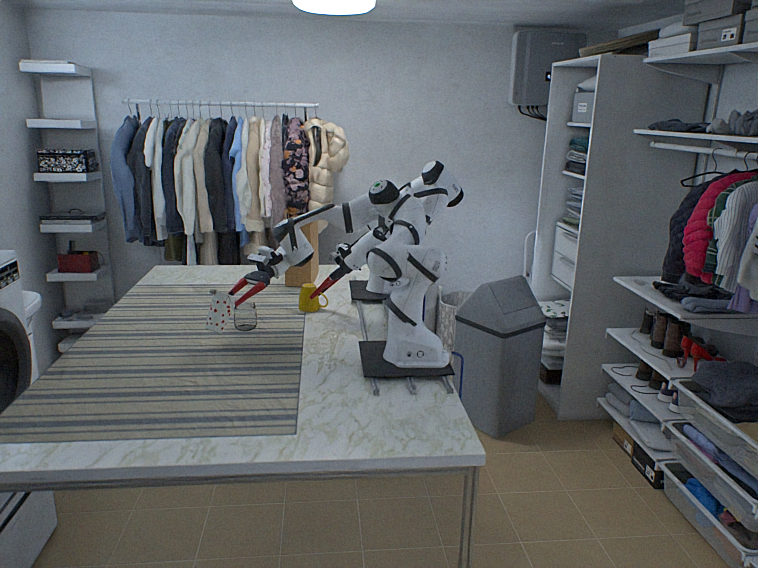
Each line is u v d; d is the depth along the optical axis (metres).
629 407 3.178
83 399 1.756
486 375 3.254
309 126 3.506
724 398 2.426
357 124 3.968
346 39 3.814
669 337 2.896
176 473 1.456
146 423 1.632
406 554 2.434
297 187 3.445
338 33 3.799
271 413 1.698
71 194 3.857
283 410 1.716
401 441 1.571
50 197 3.906
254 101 3.864
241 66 3.797
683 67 2.926
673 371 2.760
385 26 3.815
